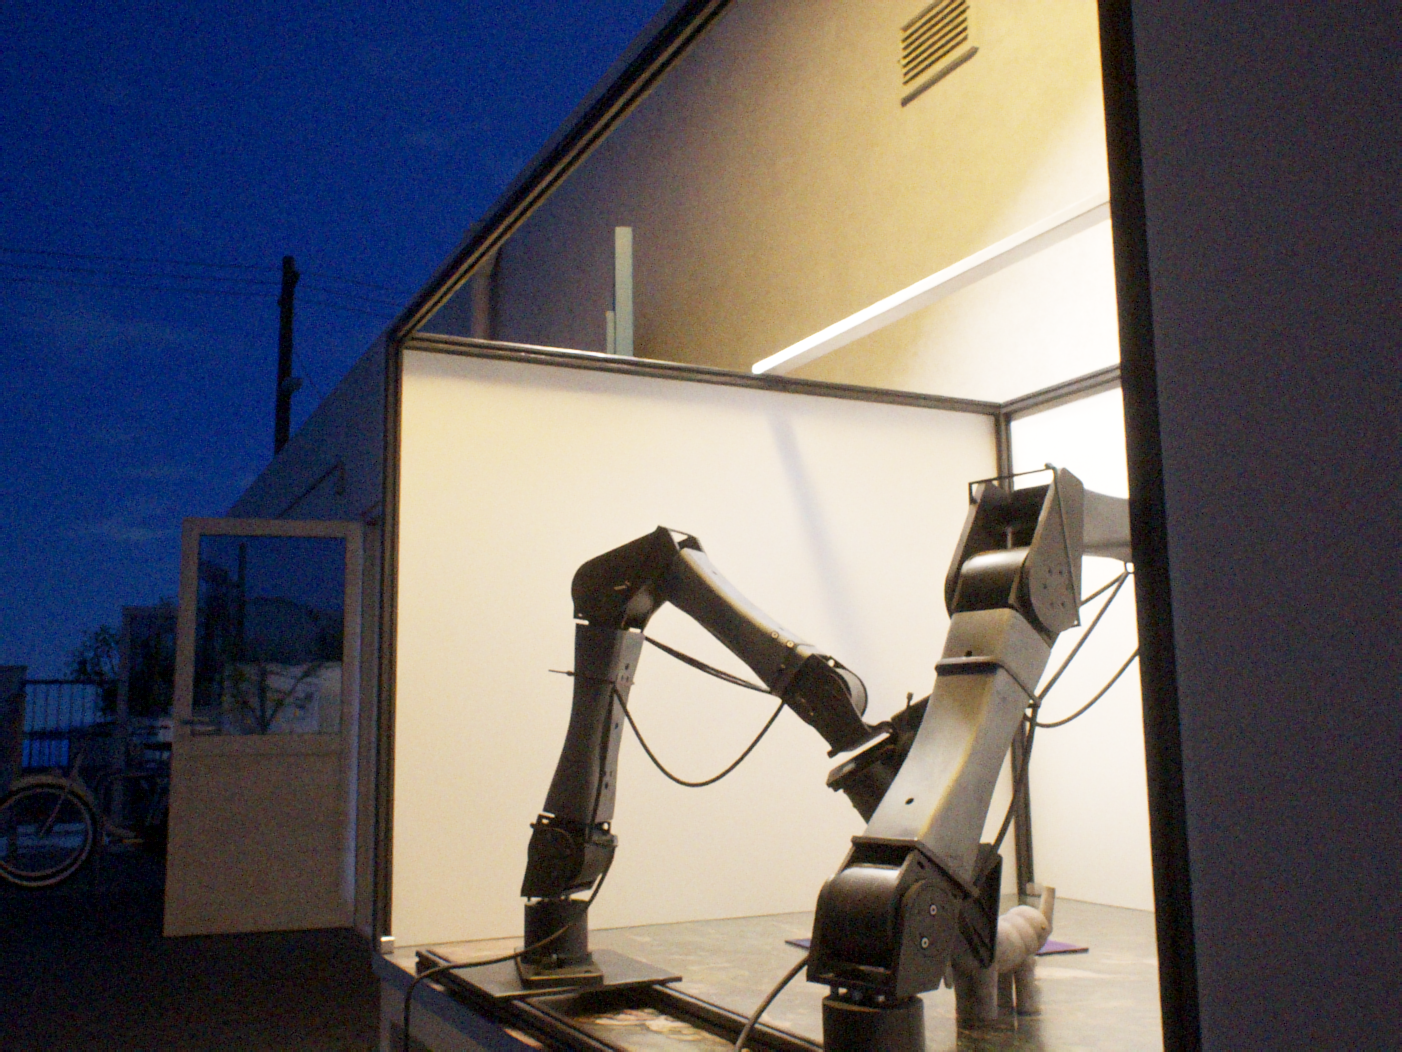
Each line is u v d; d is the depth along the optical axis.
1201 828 0.507
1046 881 2.055
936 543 2.111
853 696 1.234
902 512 2.090
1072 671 2.030
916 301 1.659
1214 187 0.561
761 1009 0.877
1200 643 0.520
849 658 2.008
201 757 6.679
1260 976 0.509
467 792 1.721
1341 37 0.613
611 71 4.146
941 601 2.099
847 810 1.969
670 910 1.823
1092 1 2.197
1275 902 0.518
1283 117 0.587
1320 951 0.525
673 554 1.307
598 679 1.325
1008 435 2.183
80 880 9.160
